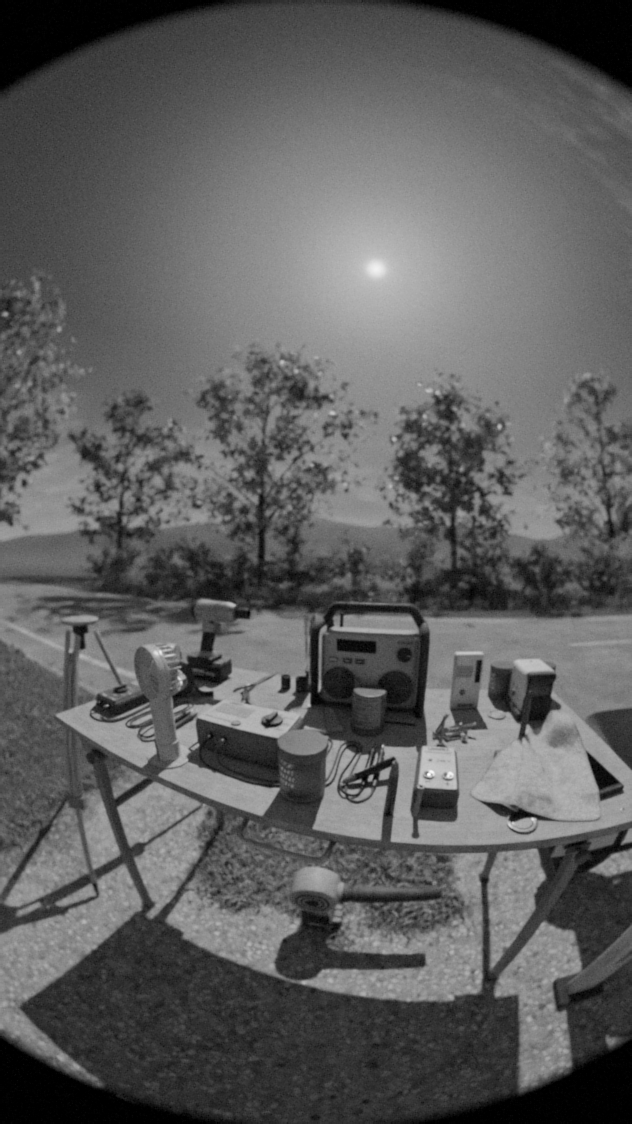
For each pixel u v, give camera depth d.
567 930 0.305
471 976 0.281
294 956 0.440
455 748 0.524
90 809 0.933
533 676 0.578
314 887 0.566
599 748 0.395
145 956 0.332
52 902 0.378
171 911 0.545
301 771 0.388
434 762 0.431
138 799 1.109
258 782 0.439
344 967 0.397
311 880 0.593
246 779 0.445
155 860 0.765
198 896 0.641
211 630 0.920
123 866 0.683
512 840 0.259
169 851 0.833
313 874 0.617
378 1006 0.242
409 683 0.688
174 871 0.735
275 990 0.306
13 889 0.331
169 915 0.525
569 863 0.265
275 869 0.828
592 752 0.392
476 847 0.269
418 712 0.663
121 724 0.561
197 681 0.888
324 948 0.474
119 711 0.601
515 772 0.381
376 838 0.312
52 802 0.874
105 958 0.266
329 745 0.570
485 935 0.423
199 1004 0.213
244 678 0.948
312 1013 0.229
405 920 0.563
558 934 0.307
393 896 0.548
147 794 1.163
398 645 0.701
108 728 0.532
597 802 0.261
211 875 0.755
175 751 0.470
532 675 0.579
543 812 0.285
